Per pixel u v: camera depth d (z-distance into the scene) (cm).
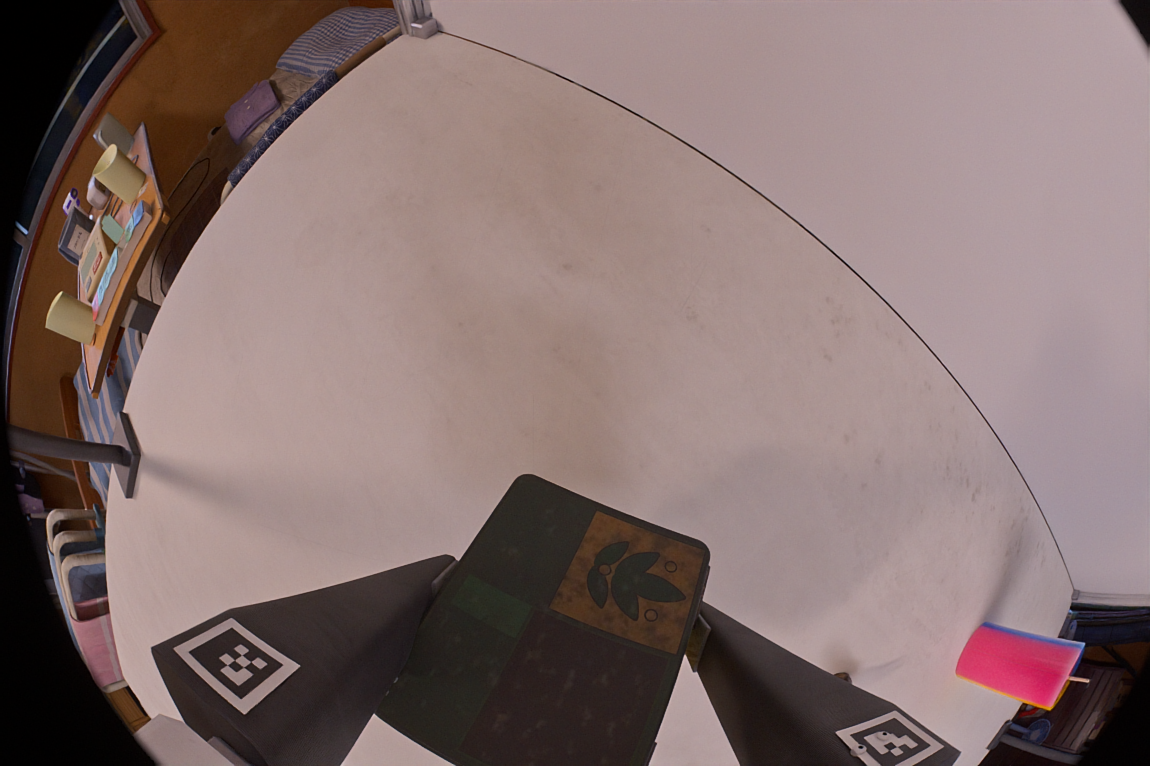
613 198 23.1
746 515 20.1
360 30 72.4
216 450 16.1
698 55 17.7
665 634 8.1
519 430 19.6
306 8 69.3
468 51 24.9
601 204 22.9
